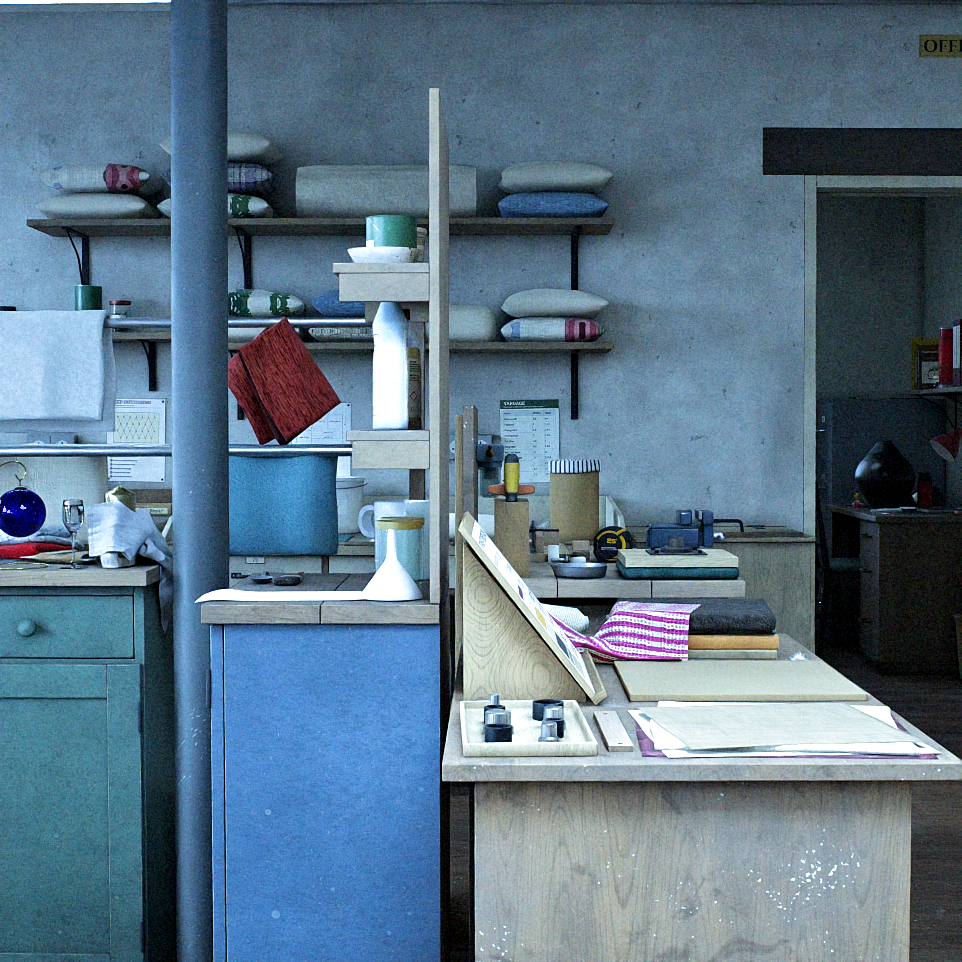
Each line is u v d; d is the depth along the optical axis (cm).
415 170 580.4
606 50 602.3
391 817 263.8
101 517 329.3
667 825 211.3
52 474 411.5
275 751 263.6
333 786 263.7
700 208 603.9
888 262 962.5
